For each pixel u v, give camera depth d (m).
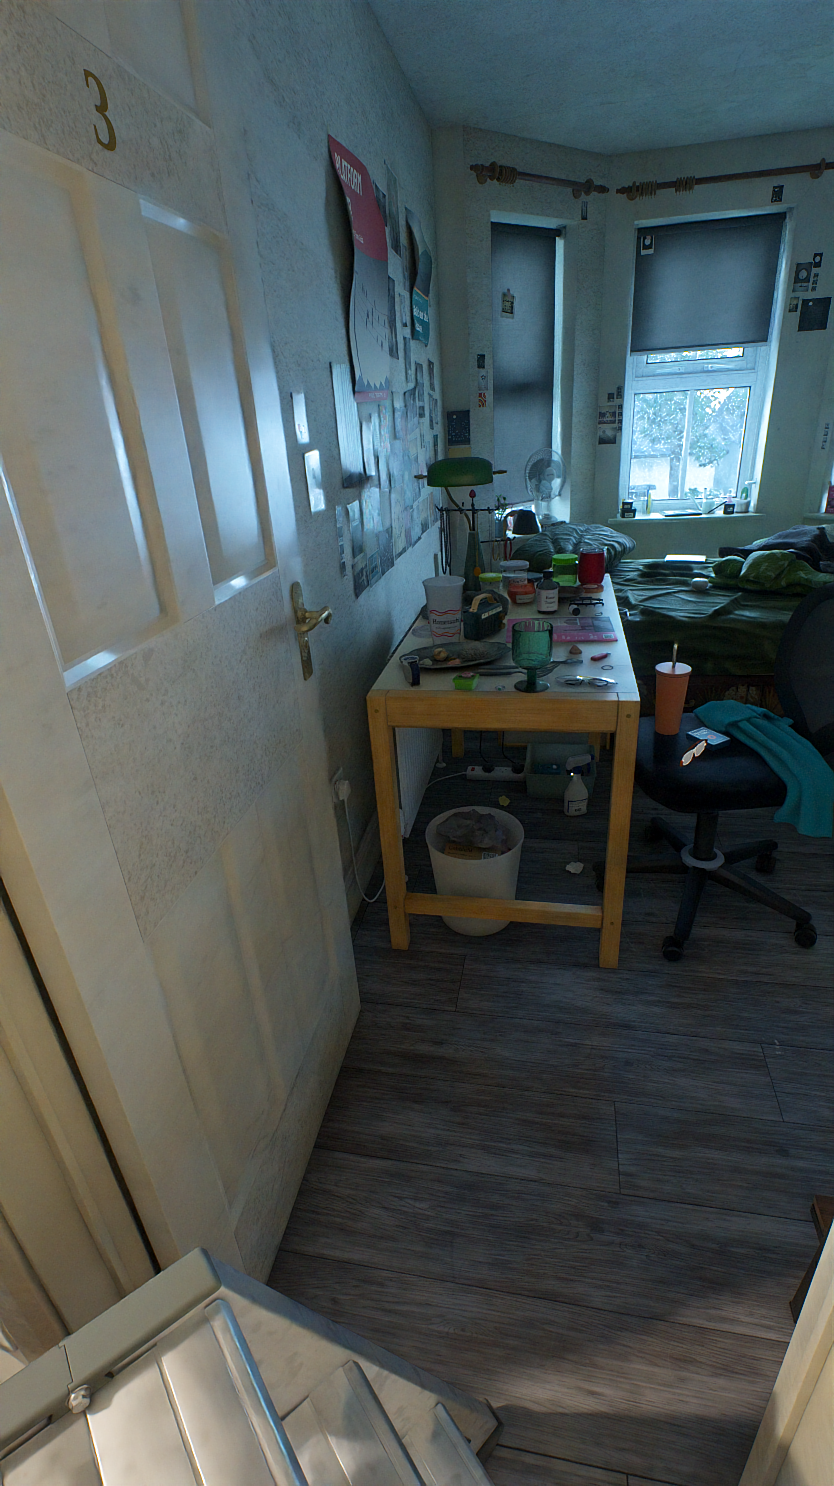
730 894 2.008
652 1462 0.944
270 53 1.332
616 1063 1.523
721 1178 1.284
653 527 4.044
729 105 2.839
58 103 0.615
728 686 2.719
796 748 1.701
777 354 3.562
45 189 0.616
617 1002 1.677
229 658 0.973
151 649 0.786
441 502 3.367
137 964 0.777
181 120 0.809
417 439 2.760
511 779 2.689
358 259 1.886
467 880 1.810
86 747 0.683
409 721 1.575
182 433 0.836
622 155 3.327
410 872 2.204
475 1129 1.405
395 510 2.429
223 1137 1.008
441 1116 1.436
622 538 3.335
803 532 2.996
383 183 2.165
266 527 1.094
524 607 2.160
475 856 1.840
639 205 3.400
